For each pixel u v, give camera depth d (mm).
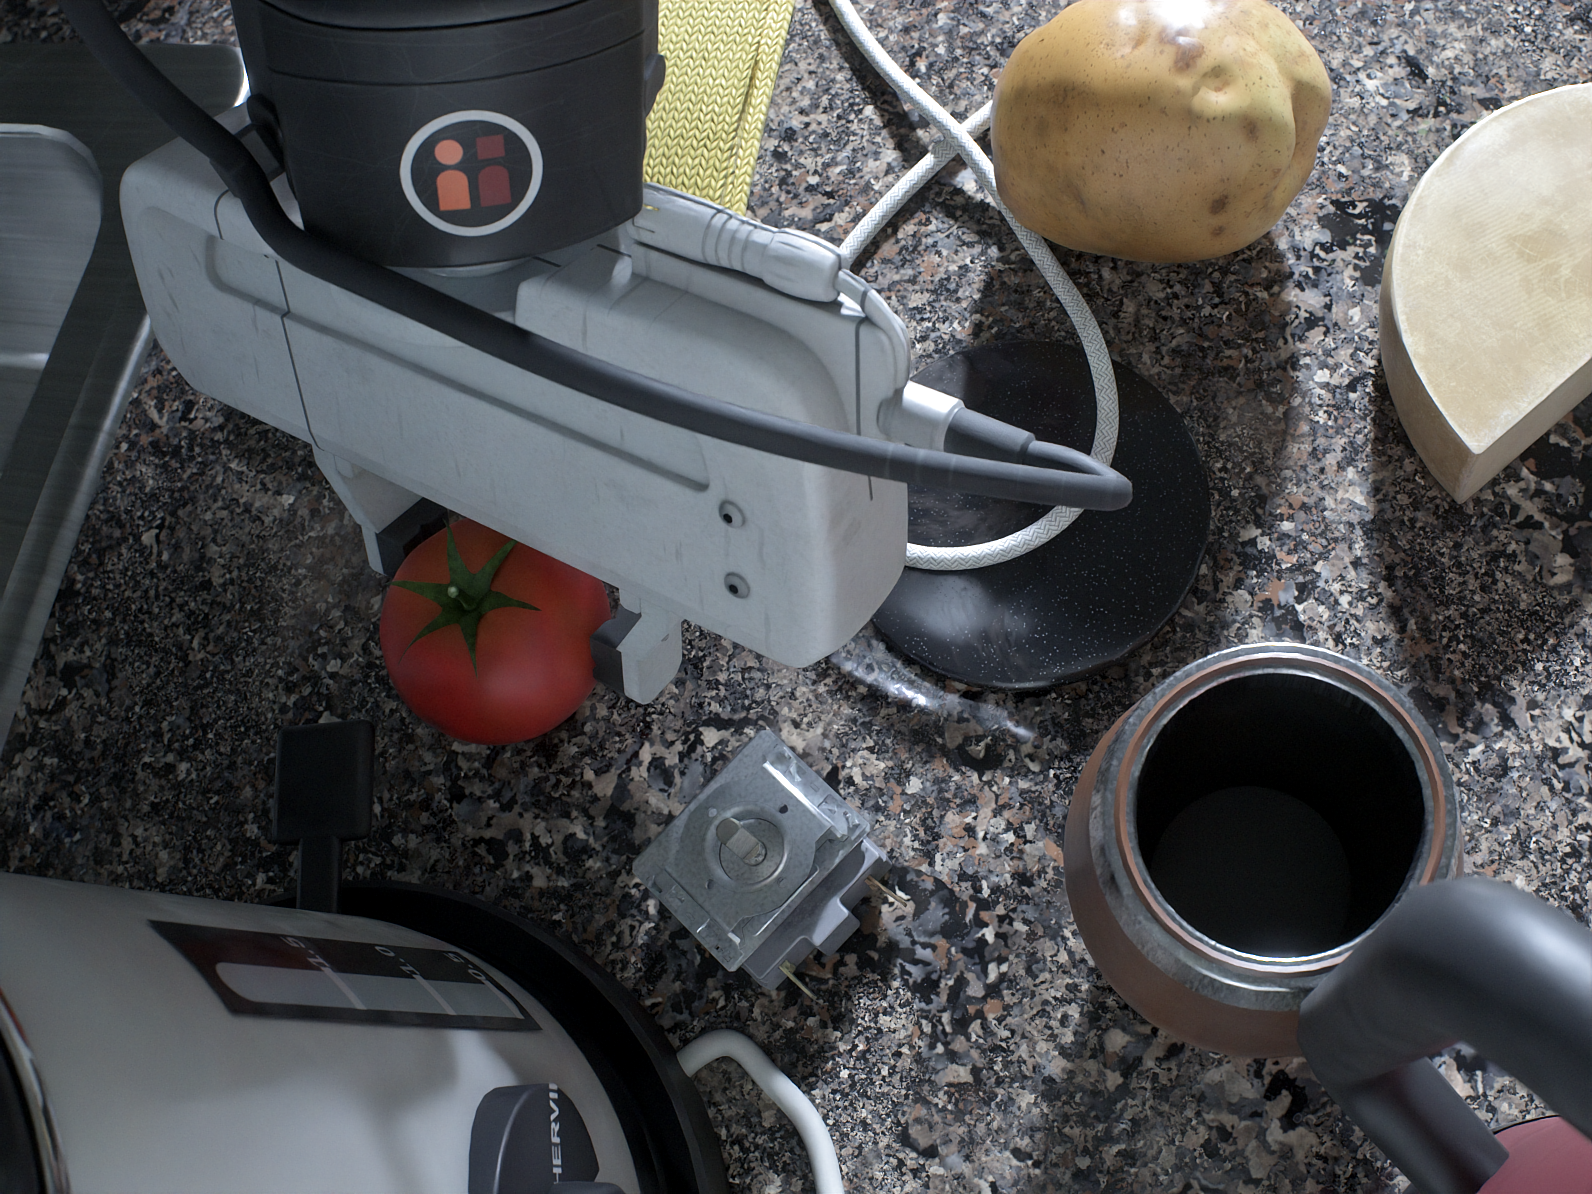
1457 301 377
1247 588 392
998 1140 358
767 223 454
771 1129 368
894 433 292
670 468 316
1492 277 378
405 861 407
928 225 444
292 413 373
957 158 450
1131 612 385
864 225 441
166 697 436
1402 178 424
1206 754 359
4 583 458
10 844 430
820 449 247
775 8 478
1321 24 445
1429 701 375
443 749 416
